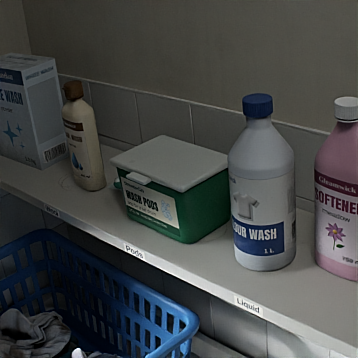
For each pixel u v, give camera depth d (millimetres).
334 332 731
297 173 994
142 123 1242
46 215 1608
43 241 1457
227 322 1300
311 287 819
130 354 1403
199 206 934
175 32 1079
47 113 1253
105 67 1270
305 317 765
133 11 1137
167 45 1108
